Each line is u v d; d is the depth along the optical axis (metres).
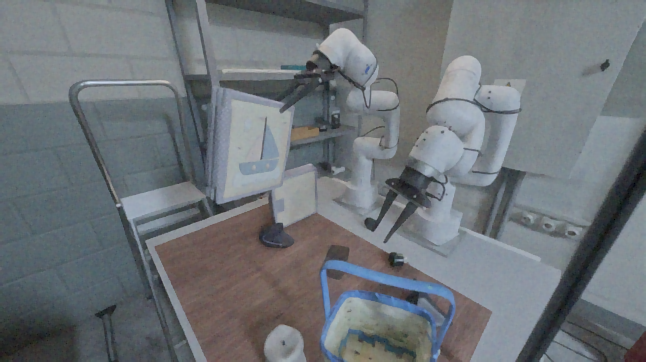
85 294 1.385
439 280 0.664
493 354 0.487
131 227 0.988
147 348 1.266
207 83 1.497
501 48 1.159
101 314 1.411
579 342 1.295
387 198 0.550
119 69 1.203
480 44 1.212
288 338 0.448
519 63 1.129
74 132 1.160
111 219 1.364
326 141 2.358
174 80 1.375
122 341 1.299
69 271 1.304
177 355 1.234
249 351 0.490
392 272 0.689
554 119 1.101
